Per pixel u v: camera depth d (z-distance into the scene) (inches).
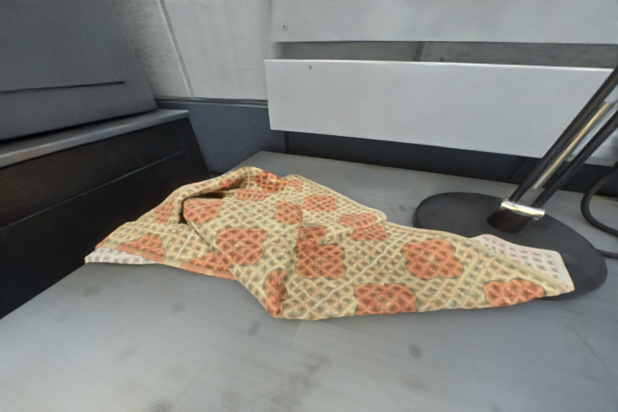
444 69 9.25
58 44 9.09
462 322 5.99
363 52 11.46
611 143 8.96
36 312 6.03
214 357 5.21
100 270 7.33
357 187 12.44
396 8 9.37
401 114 11.07
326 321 6.02
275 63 11.10
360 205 10.62
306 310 5.79
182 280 7.07
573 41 8.46
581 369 5.00
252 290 6.19
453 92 9.74
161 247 7.62
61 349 5.25
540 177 7.29
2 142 8.79
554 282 5.92
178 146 14.83
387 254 7.56
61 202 9.59
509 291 6.03
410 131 11.53
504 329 5.82
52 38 8.88
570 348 5.39
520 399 4.54
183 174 15.76
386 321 6.02
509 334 5.70
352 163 15.35
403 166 15.46
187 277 7.17
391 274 6.87
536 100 9.02
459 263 6.79
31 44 8.40
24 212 8.58
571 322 5.96
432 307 5.78
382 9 9.53
